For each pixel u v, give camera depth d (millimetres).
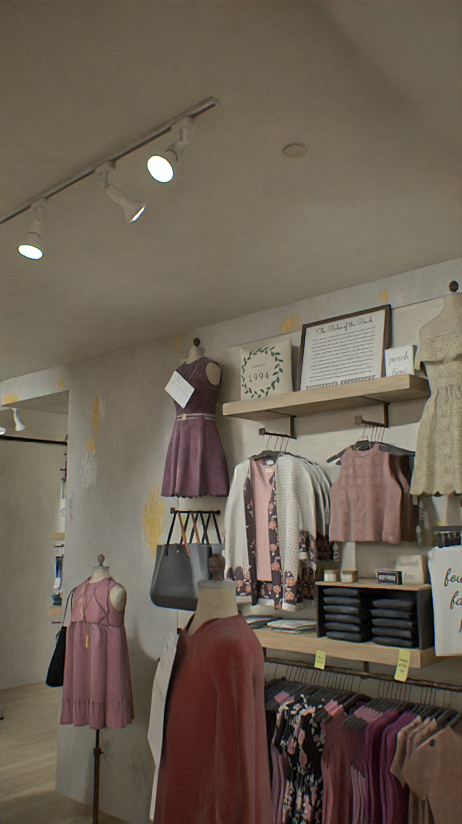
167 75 2045
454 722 2789
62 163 2533
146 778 4429
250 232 3129
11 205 2859
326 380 3767
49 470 9115
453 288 3232
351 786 3049
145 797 4415
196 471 4102
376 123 2291
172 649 1681
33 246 2685
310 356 3898
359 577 3589
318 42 1909
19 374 5960
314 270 3592
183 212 2929
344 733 3064
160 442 4724
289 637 3389
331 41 1905
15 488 8713
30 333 4720
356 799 2936
